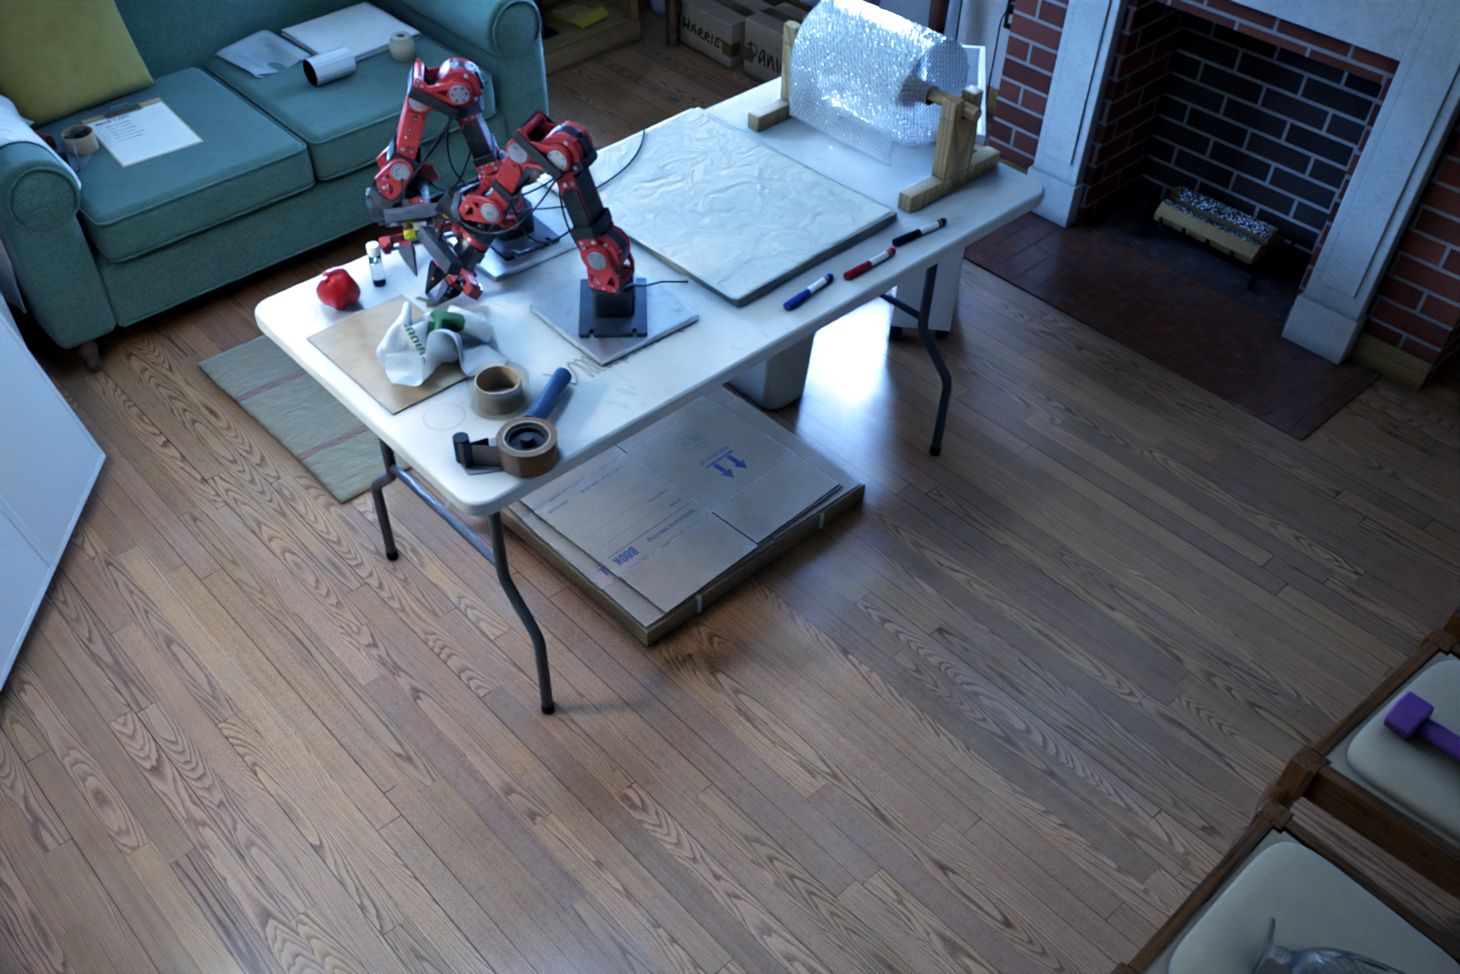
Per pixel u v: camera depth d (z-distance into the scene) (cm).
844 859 249.7
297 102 368.4
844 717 273.0
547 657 261.8
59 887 245.5
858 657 284.2
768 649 285.8
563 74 473.3
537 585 299.0
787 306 247.1
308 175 357.6
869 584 299.2
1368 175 323.7
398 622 291.2
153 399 345.4
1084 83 372.0
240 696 276.8
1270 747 267.7
